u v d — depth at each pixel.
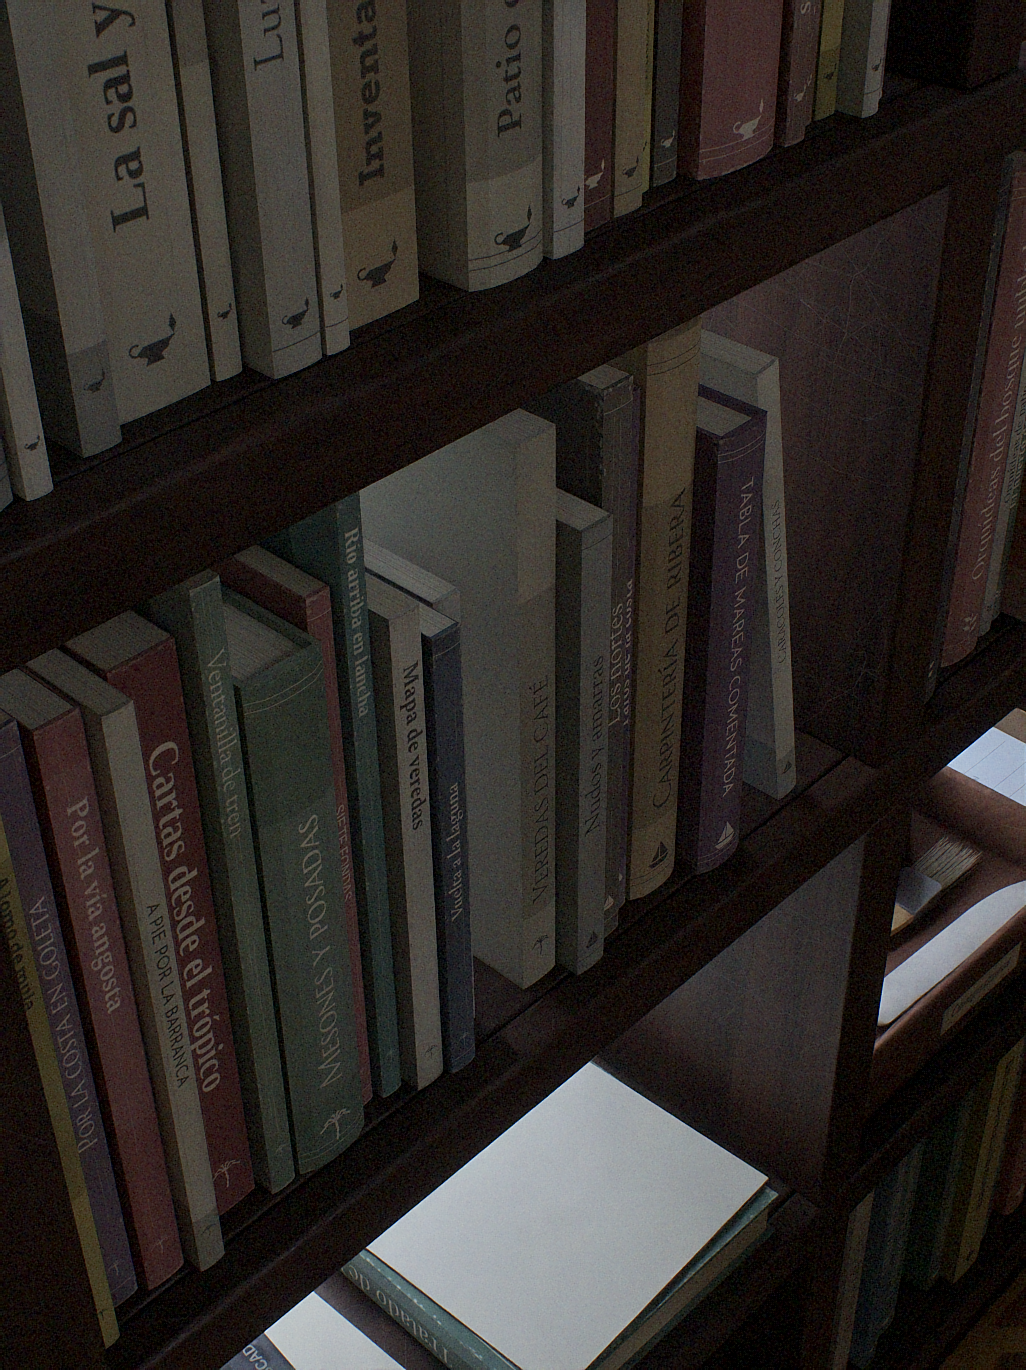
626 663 0.609
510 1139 0.889
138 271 0.401
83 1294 0.491
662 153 0.515
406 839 0.544
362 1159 0.585
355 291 0.447
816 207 0.535
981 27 0.564
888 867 0.780
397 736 0.521
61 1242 0.475
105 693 0.438
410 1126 0.595
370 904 0.555
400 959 0.576
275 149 0.403
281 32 0.392
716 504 0.592
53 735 0.430
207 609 0.450
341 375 0.433
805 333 0.660
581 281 0.473
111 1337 0.532
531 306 0.463
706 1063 0.903
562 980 0.648
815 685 0.735
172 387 0.421
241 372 0.434
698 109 0.511
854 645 0.711
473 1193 0.864
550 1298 0.819
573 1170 0.874
